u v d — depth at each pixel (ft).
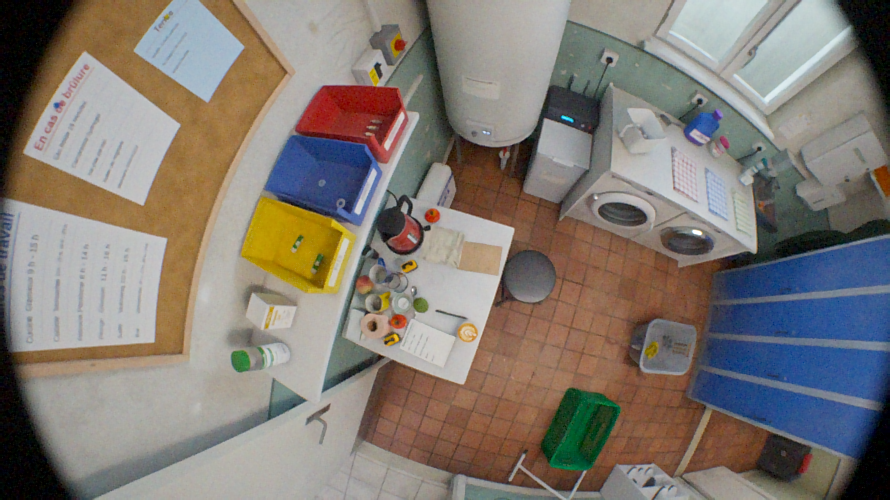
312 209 1.871
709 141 3.330
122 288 0.600
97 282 0.436
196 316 1.236
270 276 1.959
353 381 3.820
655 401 5.125
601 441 4.367
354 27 1.798
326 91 1.851
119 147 0.448
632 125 2.993
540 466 5.134
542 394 5.546
